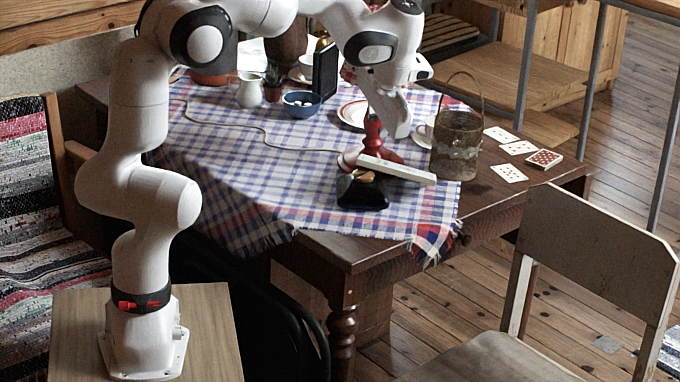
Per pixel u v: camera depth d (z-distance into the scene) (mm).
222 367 2206
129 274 2143
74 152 2885
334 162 2739
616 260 2399
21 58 3054
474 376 2501
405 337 3385
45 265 2719
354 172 2549
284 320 2518
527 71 3679
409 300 3563
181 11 1968
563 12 4677
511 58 4167
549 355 3343
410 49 2262
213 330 2314
